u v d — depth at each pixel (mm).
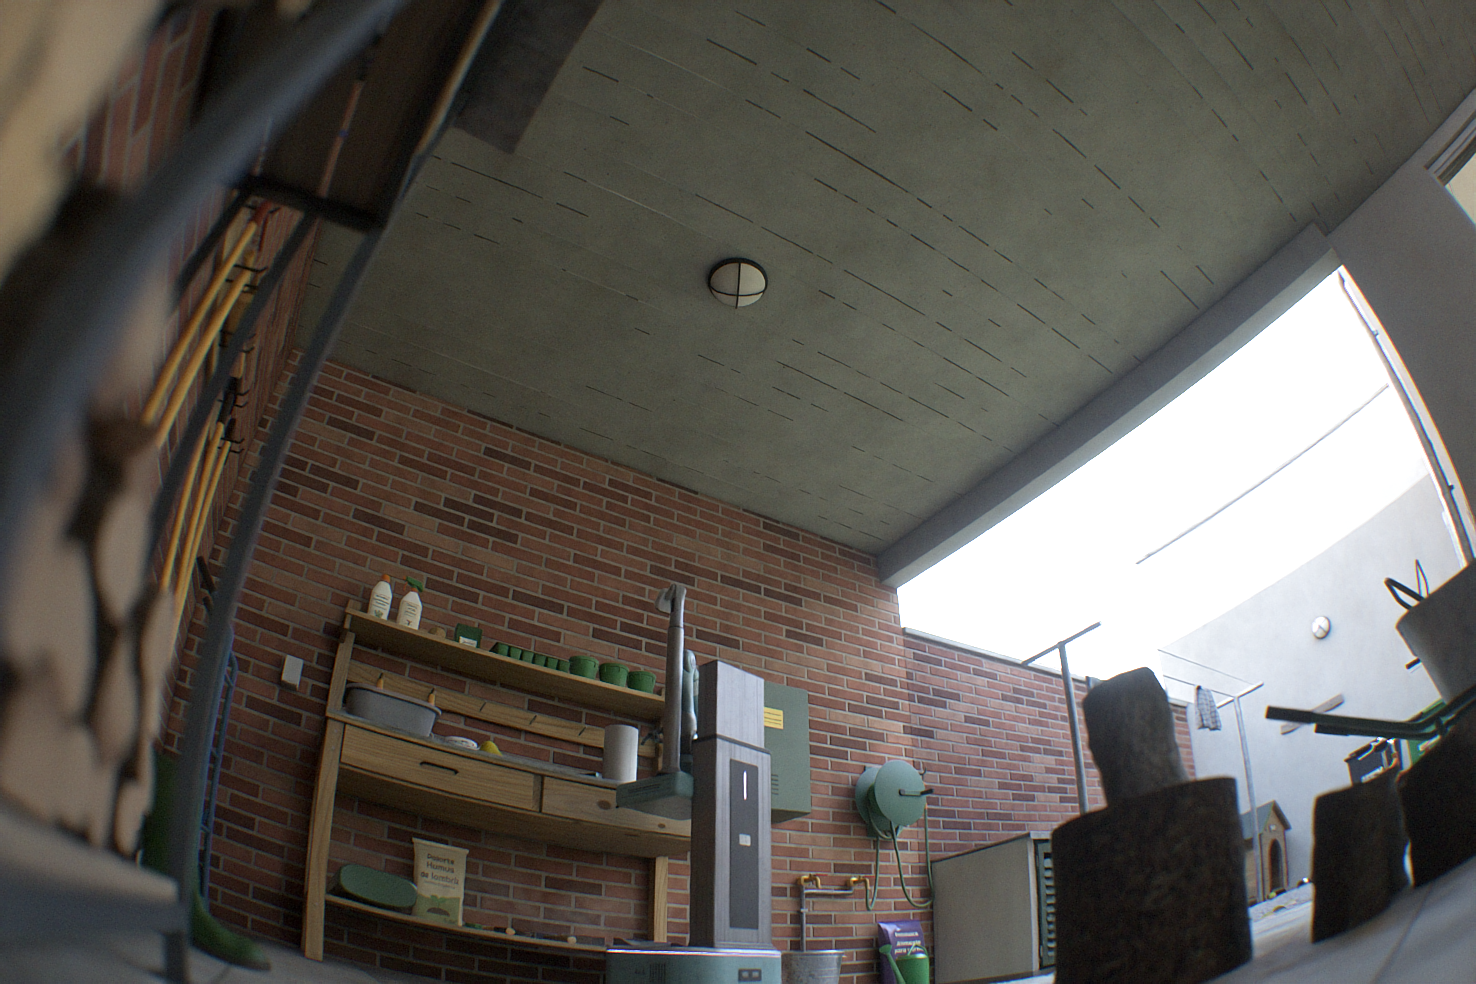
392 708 2458
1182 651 6594
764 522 4523
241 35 846
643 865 3105
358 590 3032
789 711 3624
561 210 2869
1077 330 3335
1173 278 3021
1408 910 532
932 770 4262
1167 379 3301
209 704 710
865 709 4228
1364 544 5007
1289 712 1403
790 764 3472
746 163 2712
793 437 3995
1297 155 2334
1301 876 4405
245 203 1062
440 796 2353
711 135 2610
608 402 3785
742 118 2552
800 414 3853
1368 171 2265
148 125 763
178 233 238
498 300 3235
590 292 3222
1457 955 202
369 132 1064
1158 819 1105
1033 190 2736
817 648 4267
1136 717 1331
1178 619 6762
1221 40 1996
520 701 3211
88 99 167
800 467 4192
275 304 2510
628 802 2391
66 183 252
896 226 2932
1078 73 2273
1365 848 746
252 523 850
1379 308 2331
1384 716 4286
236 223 1470
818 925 3368
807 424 3911
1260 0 1777
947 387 3677
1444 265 1952
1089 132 2480
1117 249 2930
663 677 3662
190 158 235
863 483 4305
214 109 252
